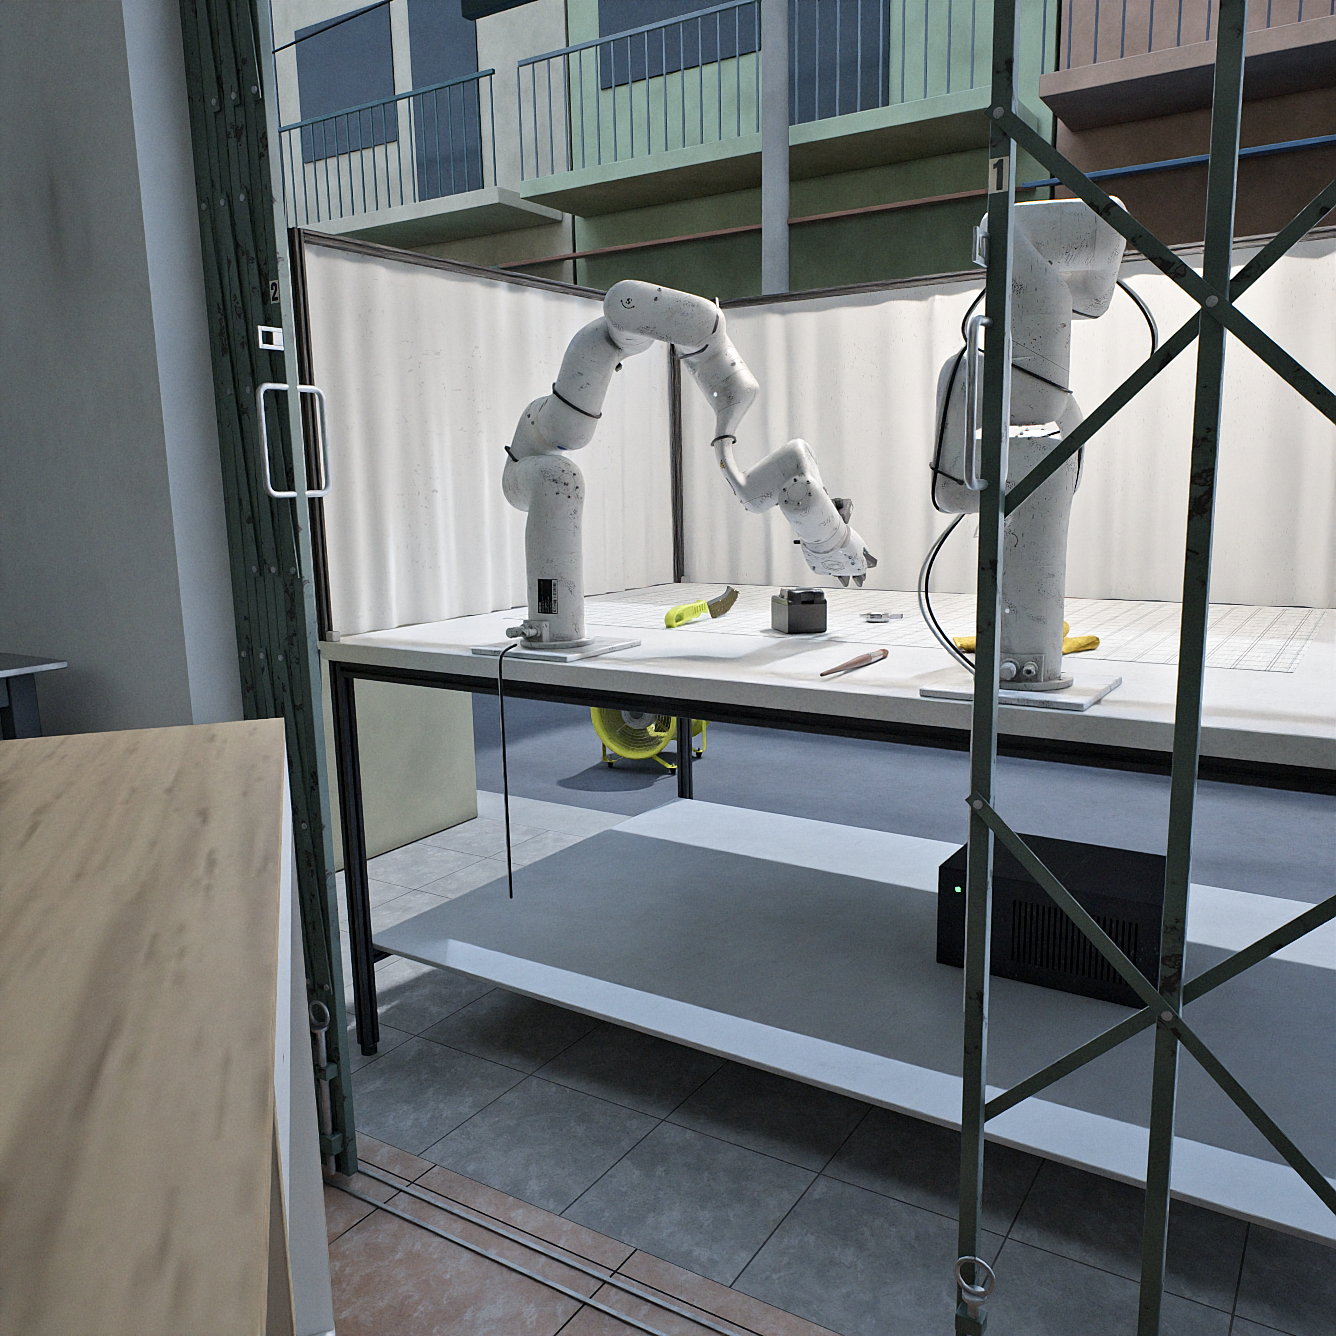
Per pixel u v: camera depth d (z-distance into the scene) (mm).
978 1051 1172
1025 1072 1659
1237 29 906
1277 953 2045
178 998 462
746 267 9377
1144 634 1915
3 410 1810
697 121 9401
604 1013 1870
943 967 2016
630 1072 2116
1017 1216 1685
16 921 548
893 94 8500
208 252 1608
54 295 1684
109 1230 318
